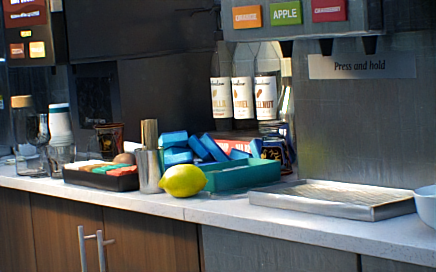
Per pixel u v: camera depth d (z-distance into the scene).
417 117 1.912
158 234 2.285
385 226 1.772
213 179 2.277
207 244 2.125
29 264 2.869
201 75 2.984
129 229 2.388
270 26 1.957
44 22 2.733
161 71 2.906
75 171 2.555
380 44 1.966
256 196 2.078
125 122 2.846
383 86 1.974
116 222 2.434
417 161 1.926
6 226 2.966
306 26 1.873
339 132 2.092
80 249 2.506
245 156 2.545
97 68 2.915
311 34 1.866
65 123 3.114
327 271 1.825
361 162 2.050
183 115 2.954
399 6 1.786
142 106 2.875
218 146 2.578
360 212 1.833
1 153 3.386
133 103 2.858
